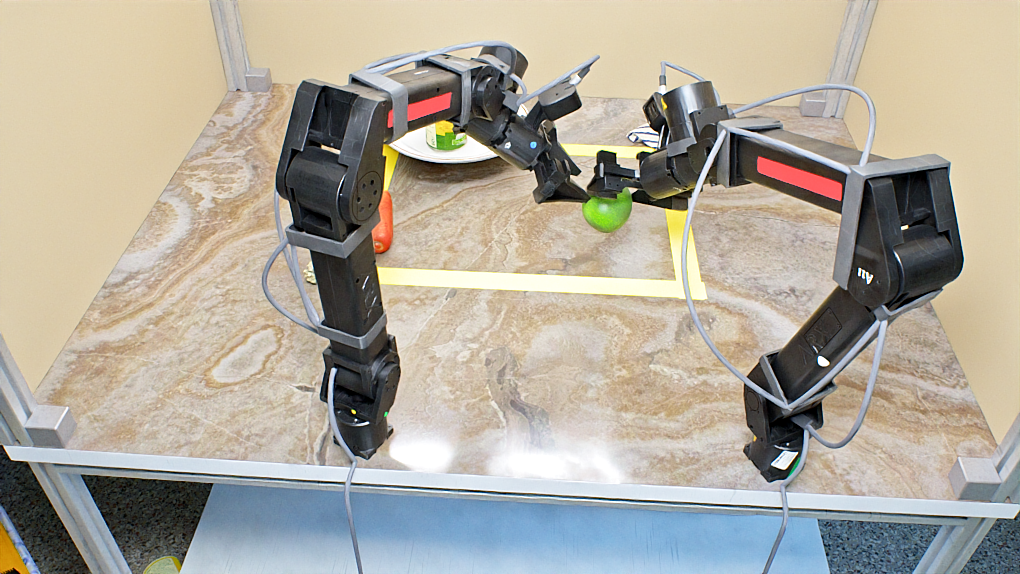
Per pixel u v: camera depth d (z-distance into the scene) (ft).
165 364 3.681
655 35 5.278
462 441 3.394
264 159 4.937
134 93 4.279
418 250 4.318
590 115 5.396
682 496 3.285
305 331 3.855
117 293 4.026
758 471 3.308
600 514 5.433
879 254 2.333
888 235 2.317
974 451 3.398
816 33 5.207
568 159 3.766
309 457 3.319
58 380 3.596
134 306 3.959
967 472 3.173
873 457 3.368
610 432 3.444
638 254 4.327
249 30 5.407
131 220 4.322
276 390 3.580
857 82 5.201
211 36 5.223
